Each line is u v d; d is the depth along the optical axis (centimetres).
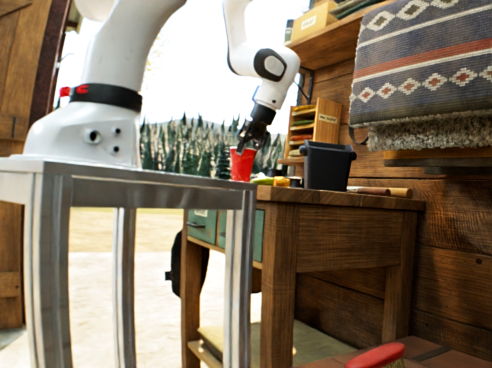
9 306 154.4
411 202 127.3
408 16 88.9
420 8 86.7
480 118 83.7
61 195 37.0
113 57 54.6
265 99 109.7
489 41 73.9
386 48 92.7
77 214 808.7
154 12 56.8
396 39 90.6
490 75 73.5
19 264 159.1
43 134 46.0
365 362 81.4
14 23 146.0
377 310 145.6
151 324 210.9
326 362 95.1
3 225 152.3
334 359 97.8
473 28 76.5
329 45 149.8
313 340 144.7
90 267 323.4
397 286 127.8
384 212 121.0
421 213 134.0
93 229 587.2
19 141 156.5
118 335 79.9
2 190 37.1
